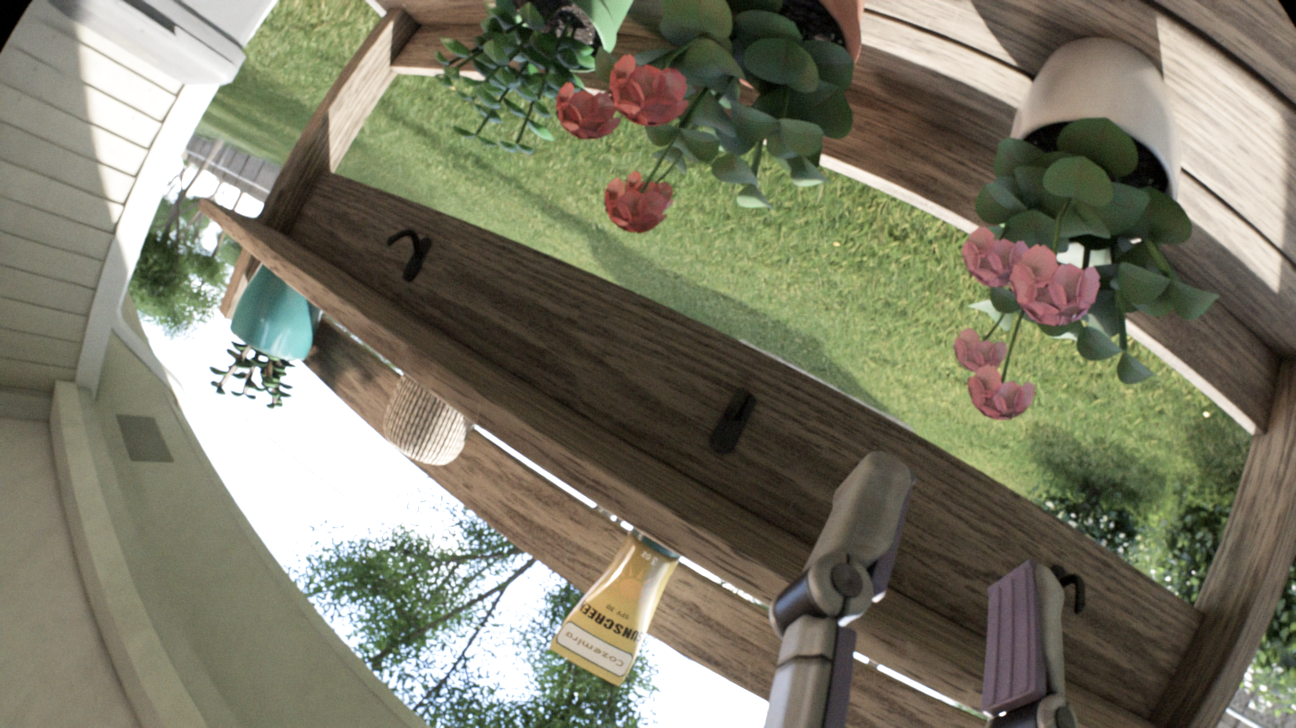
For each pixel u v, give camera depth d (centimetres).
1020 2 18.5
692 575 37.4
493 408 26.5
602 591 30.6
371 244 50.6
